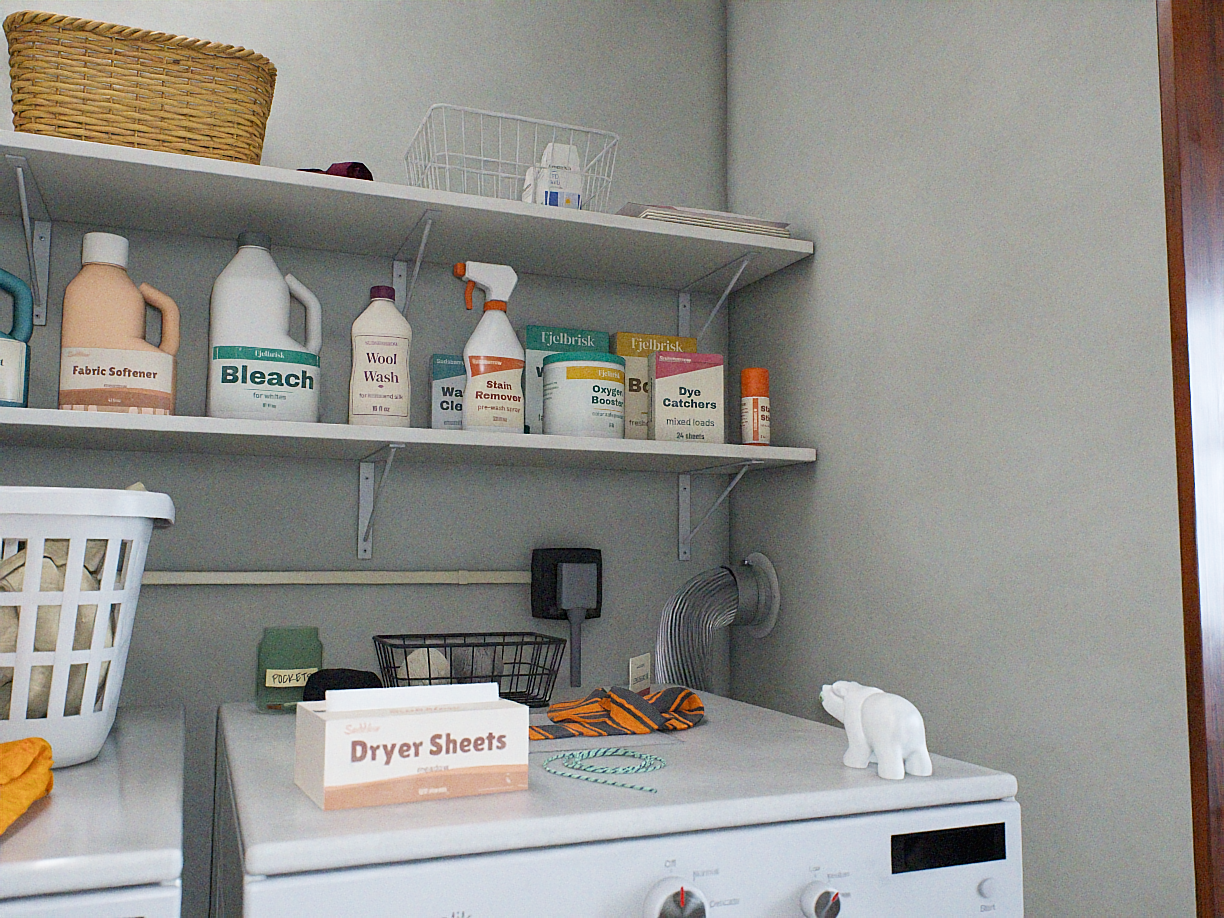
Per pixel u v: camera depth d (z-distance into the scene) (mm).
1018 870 957
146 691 1539
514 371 1550
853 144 1604
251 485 1618
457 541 1733
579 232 1586
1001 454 1284
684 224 1604
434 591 1712
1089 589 1150
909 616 1435
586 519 1823
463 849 771
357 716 844
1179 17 1084
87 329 1344
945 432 1381
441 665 1356
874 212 1547
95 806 827
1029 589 1232
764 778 946
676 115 1959
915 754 963
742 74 1949
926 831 922
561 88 1874
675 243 1639
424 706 902
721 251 1680
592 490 1832
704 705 1407
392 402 1460
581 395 1560
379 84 1748
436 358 1667
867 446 1540
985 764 1288
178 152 1370
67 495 929
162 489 1570
